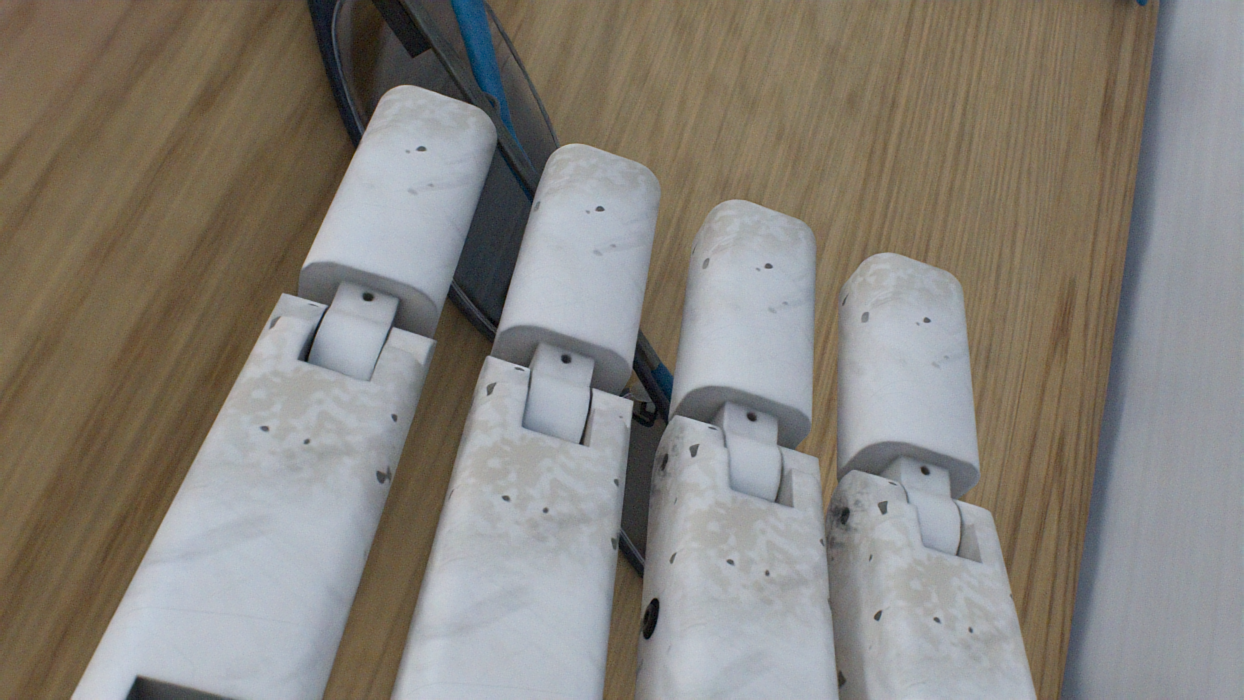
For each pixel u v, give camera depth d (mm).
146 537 108
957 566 95
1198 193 334
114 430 106
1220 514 279
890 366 111
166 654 65
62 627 102
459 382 137
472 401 99
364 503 79
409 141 107
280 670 67
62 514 102
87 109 107
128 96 110
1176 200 338
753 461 98
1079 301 285
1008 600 94
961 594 93
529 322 98
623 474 91
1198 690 261
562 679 73
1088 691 280
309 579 72
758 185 186
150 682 64
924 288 119
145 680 64
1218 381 298
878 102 217
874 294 118
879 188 215
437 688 69
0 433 99
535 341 100
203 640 66
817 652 83
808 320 111
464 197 106
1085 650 286
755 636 82
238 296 117
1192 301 316
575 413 95
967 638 89
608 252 107
